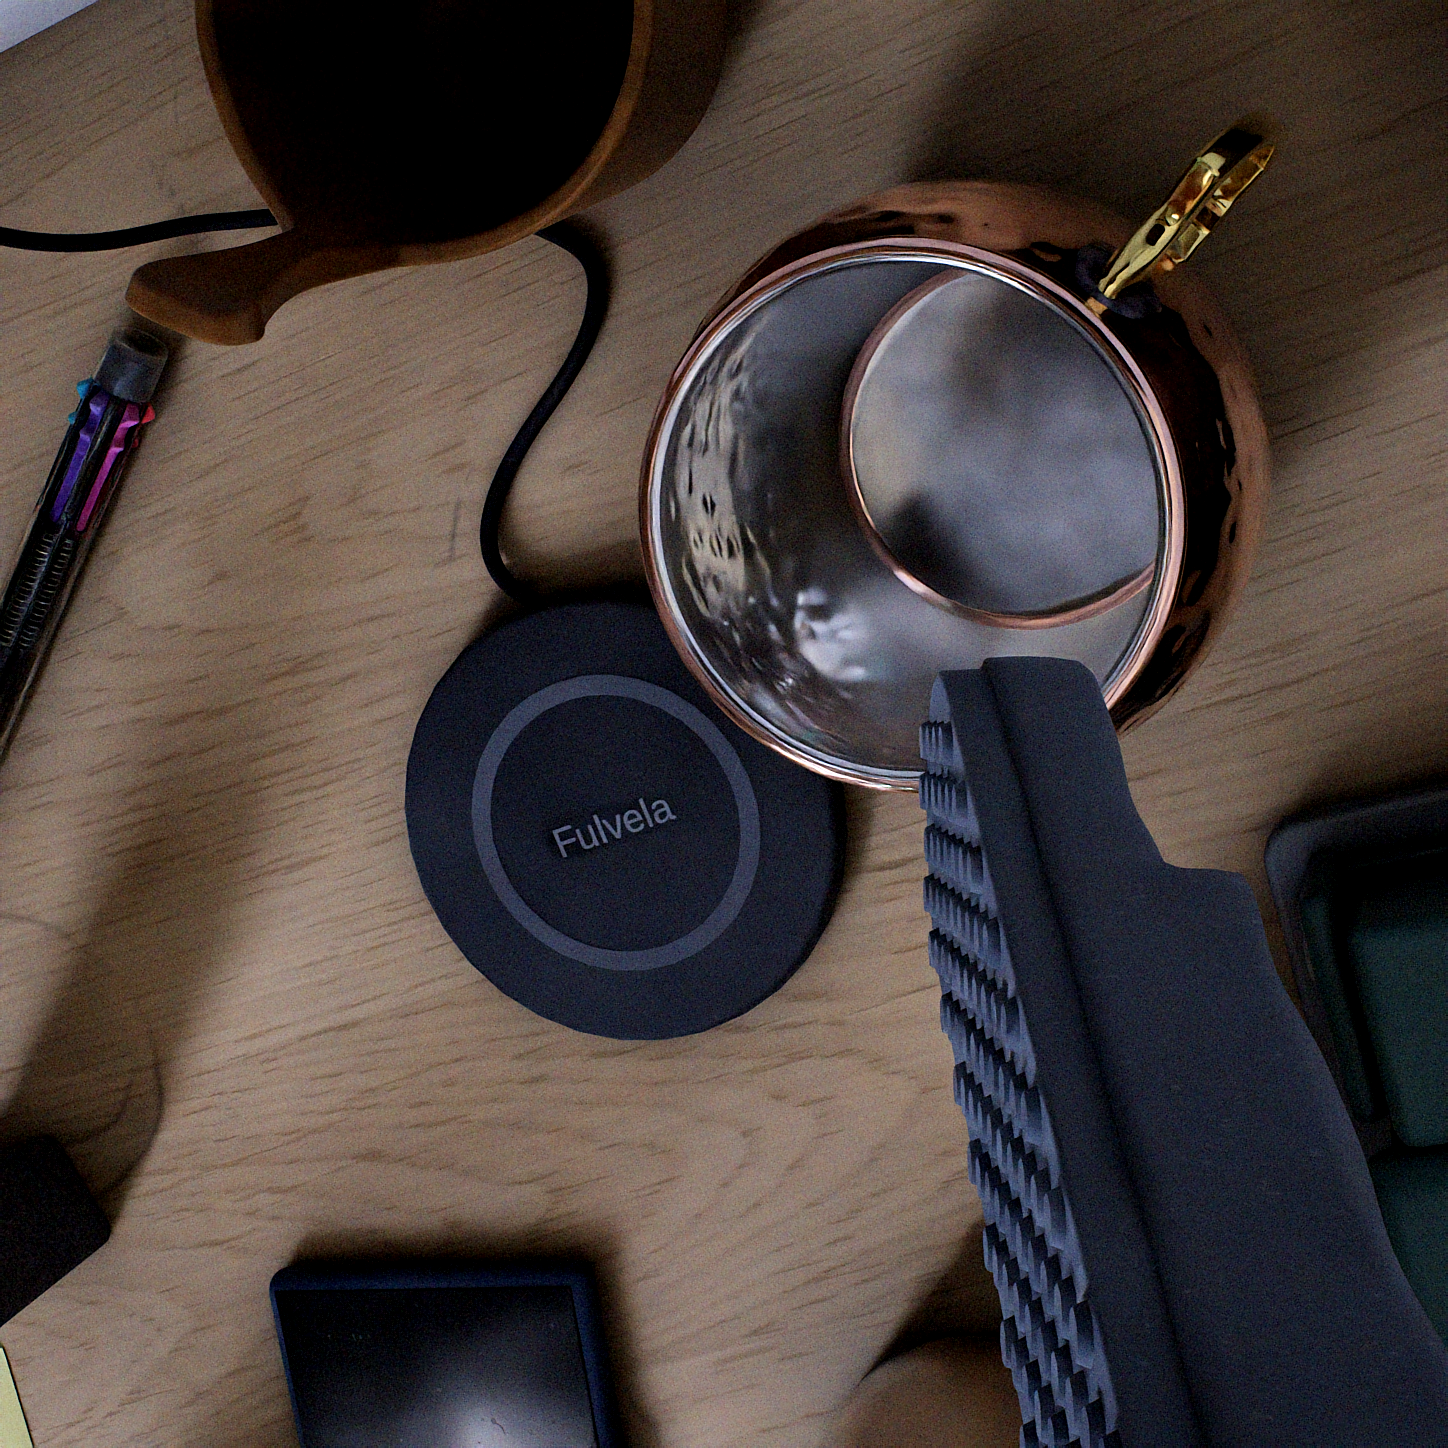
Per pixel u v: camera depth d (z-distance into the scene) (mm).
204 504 498
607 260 462
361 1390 522
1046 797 152
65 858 526
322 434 487
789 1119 490
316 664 498
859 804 471
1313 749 444
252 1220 533
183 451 496
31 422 505
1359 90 416
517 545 480
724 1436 511
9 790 526
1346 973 411
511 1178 512
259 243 369
